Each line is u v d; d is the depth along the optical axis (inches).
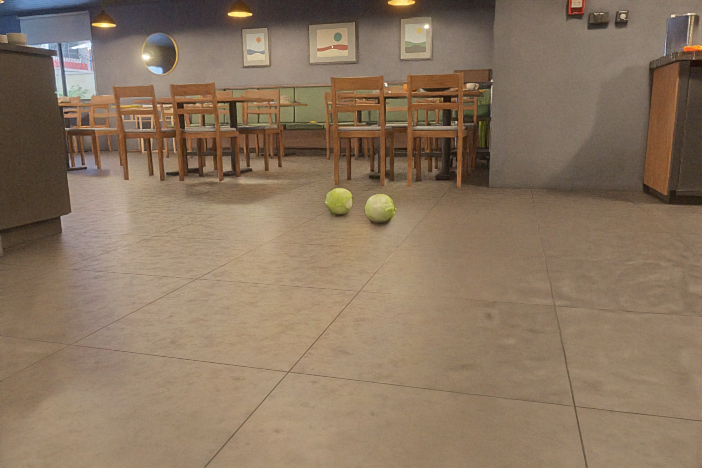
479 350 52.58
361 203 141.68
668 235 99.93
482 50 313.99
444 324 59.25
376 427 39.86
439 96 189.75
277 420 40.98
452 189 165.45
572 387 45.16
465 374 47.78
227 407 42.91
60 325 60.54
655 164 142.92
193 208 137.97
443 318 61.00
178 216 127.04
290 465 35.63
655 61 142.59
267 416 41.54
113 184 191.95
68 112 401.27
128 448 37.68
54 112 106.32
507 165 164.84
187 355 52.45
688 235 99.68
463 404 42.83
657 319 59.59
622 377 46.69
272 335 56.99
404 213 126.37
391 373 48.19
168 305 66.59
